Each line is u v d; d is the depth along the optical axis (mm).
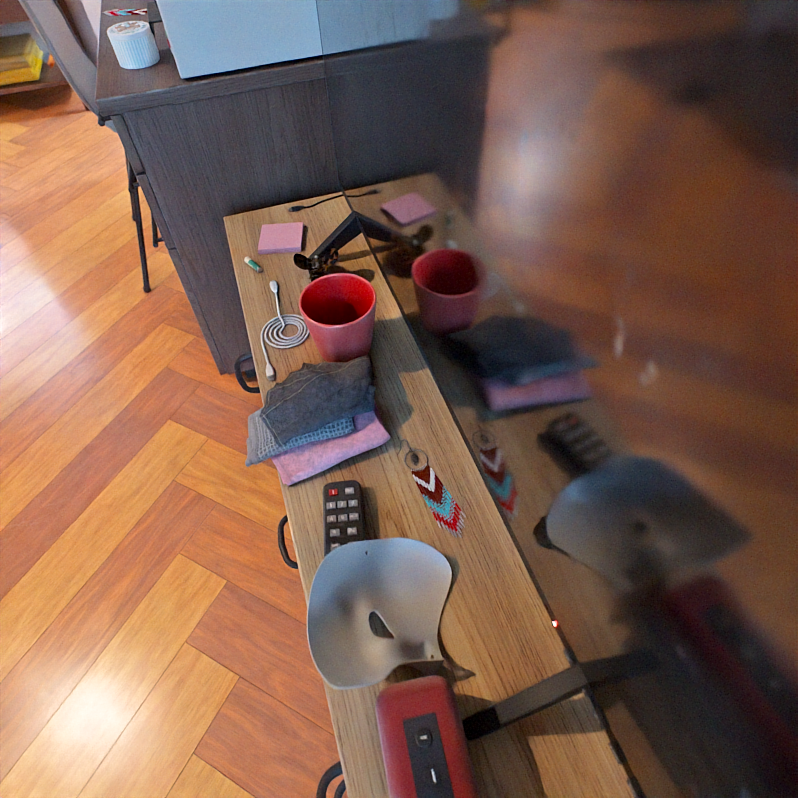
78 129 2486
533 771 482
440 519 635
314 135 1033
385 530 632
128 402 1449
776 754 252
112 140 2403
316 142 1044
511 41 308
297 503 659
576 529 395
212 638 1062
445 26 385
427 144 484
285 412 690
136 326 1635
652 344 259
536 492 452
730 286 206
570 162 284
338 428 688
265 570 1143
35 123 2545
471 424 579
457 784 422
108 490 1282
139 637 1069
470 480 668
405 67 486
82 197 2113
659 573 305
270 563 1152
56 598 1126
